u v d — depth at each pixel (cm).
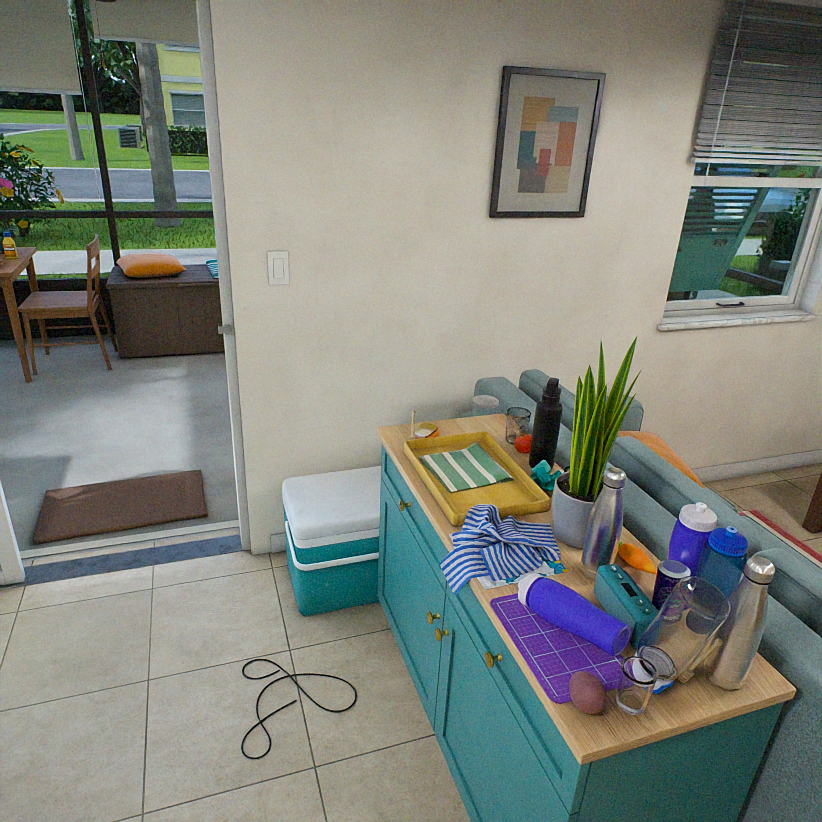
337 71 202.3
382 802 173.6
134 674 208.6
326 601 236.1
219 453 343.7
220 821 167.0
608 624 115.1
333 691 206.1
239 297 221.4
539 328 266.6
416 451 187.1
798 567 140.8
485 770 146.9
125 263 450.9
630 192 254.0
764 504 321.7
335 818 169.1
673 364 298.9
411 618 193.2
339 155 212.8
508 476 173.9
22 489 303.7
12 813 166.5
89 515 285.5
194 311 463.8
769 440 343.5
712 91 244.4
